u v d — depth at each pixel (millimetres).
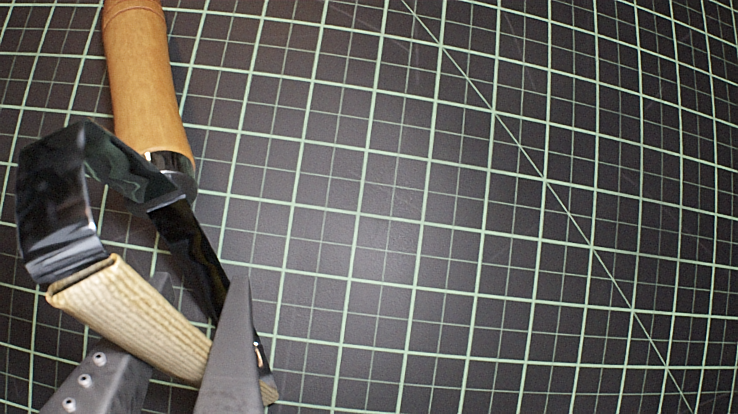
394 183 206
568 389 204
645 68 226
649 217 217
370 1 214
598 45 224
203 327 192
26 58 195
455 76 214
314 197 202
